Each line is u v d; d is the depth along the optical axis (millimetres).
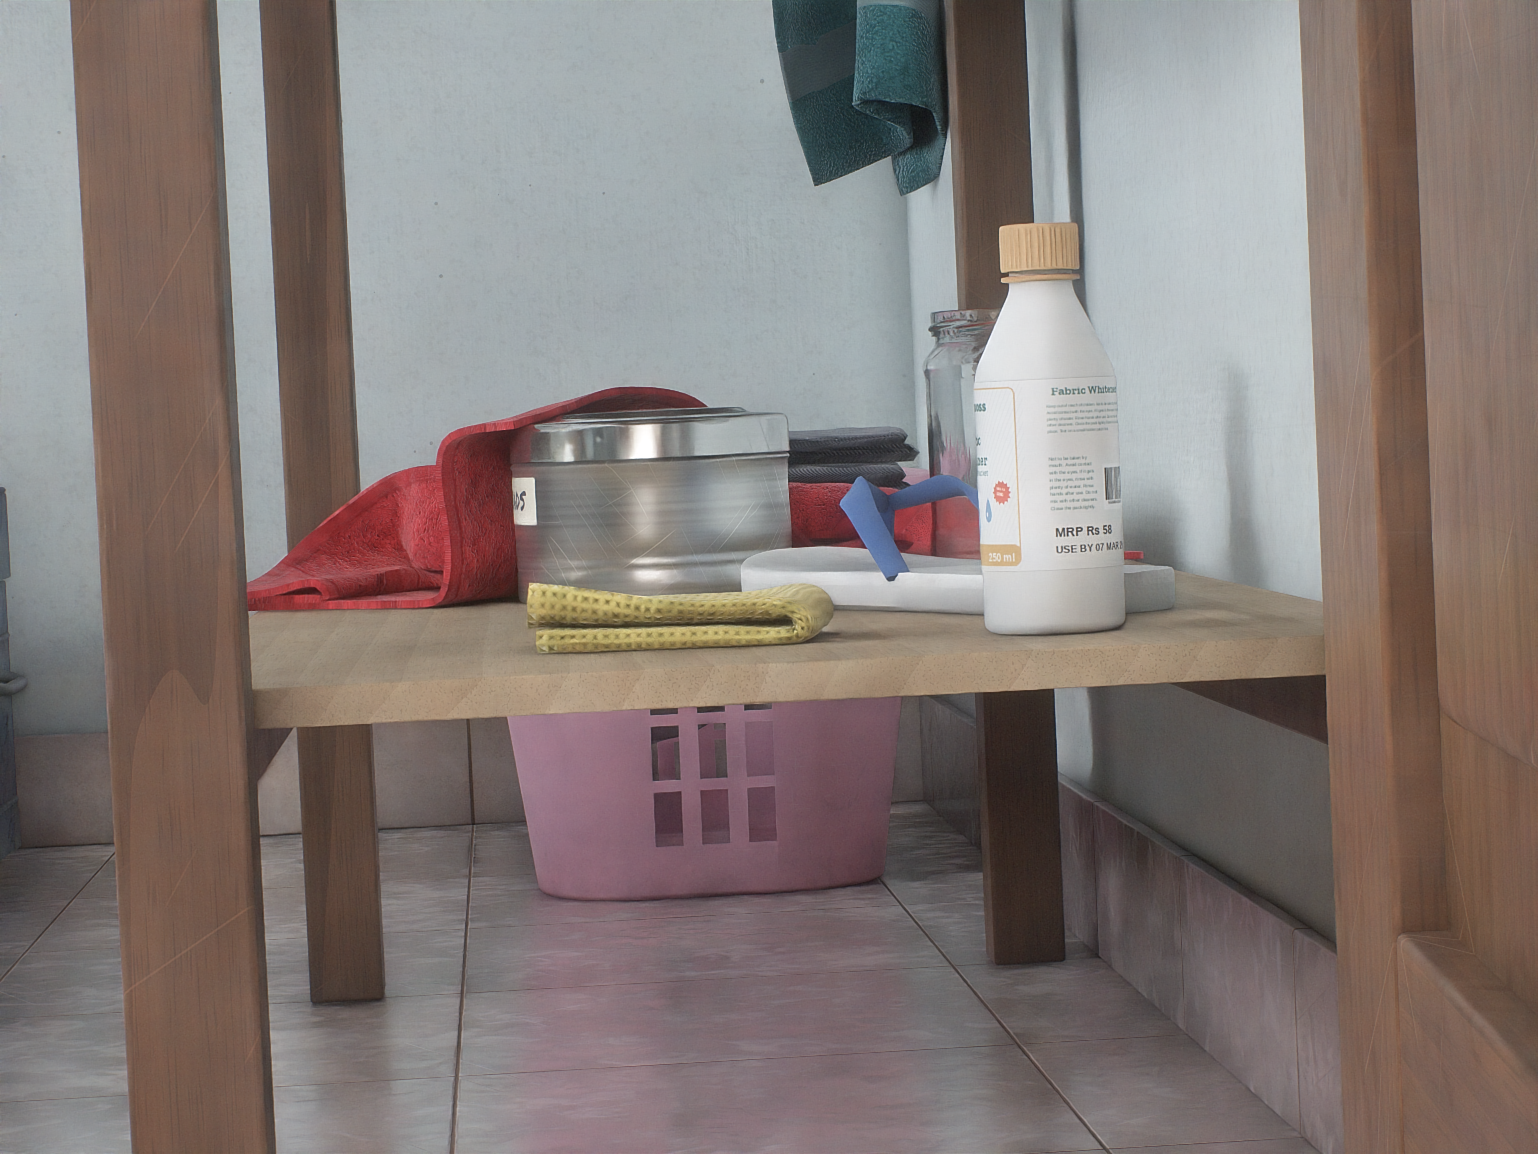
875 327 3403
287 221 2348
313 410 2354
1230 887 1961
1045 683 1331
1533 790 659
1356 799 830
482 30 3369
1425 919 775
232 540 1266
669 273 3389
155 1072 1271
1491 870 712
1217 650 1335
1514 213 608
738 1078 2035
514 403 3384
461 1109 1981
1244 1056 1937
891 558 1614
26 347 3354
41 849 3350
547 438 1795
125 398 1262
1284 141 1780
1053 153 2506
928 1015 2215
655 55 3380
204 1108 1273
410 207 3371
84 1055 2212
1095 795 2444
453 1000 2358
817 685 1326
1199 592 1657
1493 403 639
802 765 2794
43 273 3352
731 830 2798
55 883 3085
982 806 2419
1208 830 2063
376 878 2369
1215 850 2045
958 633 1442
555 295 3383
